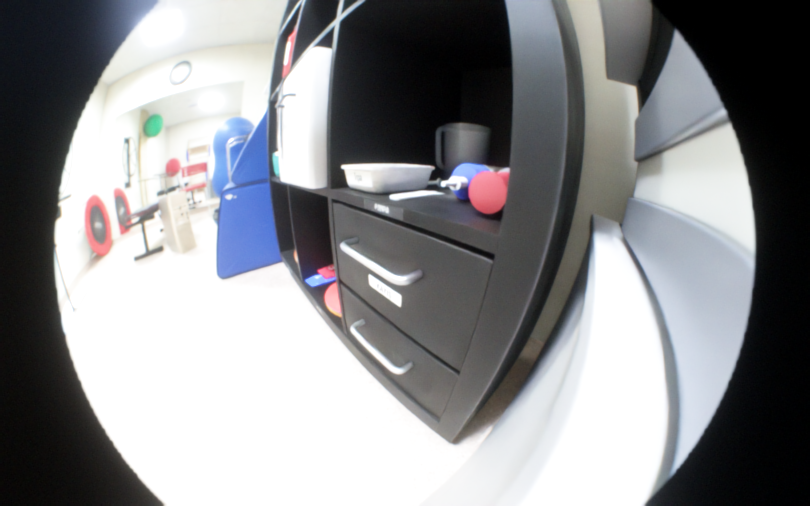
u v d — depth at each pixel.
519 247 0.143
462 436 0.360
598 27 0.145
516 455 0.066
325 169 0.356
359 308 0.386
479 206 0.206
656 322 0.052
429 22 0.233
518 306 0.154
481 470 0.099
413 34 0.281
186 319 0.560
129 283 0.594
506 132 0.440
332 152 0.326
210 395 0.337
